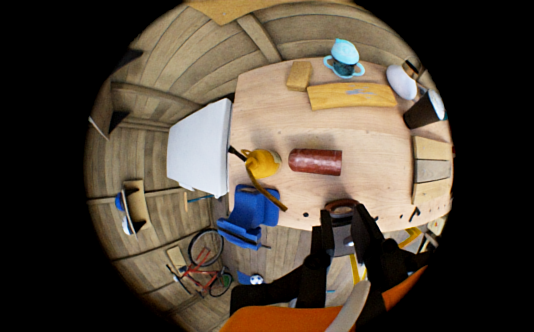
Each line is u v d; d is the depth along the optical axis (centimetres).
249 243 25.8
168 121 95.3
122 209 37.6
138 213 65.9
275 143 35.4
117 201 33.3
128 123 50.6
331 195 29.0
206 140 56.6
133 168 67.2
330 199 29.1
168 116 82.6
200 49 23.3
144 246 61.3
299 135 32.2
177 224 121.4
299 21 13.5
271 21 14.8
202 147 58.3
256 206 30.9
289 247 126.6
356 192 25.9
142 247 57.6
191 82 44.7
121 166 50.8
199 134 59.7
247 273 160.8
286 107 33.4
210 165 55.4
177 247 108.3
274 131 35.3
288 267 127.3
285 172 34.4
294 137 32.9
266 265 142.2
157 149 97.5
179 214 127.3
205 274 145.8
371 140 23.4
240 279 170.1
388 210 20.6
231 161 42.8
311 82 29.3
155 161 96.3
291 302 109.3
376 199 22.9
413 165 15.7
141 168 77.9
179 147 72.6
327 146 29.1
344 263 94.6
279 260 132.8
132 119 52.8
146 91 30.7
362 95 20.6
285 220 34.8
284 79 32.9
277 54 29.1
